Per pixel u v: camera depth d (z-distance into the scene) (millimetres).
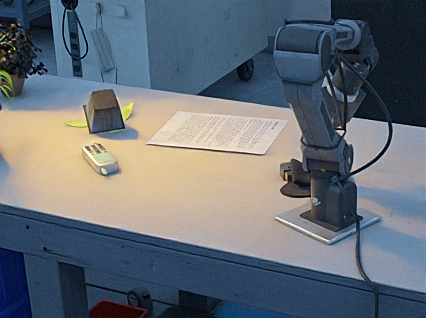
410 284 1745
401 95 3359
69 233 2054
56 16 4456
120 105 2600
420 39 3246
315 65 1683
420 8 3207
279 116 2485
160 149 2329
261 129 2412
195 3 4607
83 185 2169
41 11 5881
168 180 2175
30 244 2118
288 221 1960
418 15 3219
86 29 4408
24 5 5721
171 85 4527
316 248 1876
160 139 2381
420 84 3303
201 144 2345
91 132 2427
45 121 2520
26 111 2589
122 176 2203
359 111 3477
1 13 5860
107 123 2417
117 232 1991
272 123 2444
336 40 1808
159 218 2014
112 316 2771
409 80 3322
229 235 1937
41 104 2631
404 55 3300
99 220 2016
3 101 2664
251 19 5149
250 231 1948
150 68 4344
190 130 2425
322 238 1893
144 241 1968
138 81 4387
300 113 1771
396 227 1937
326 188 1914
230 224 1978
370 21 3328
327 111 1801
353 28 1904
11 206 2096
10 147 2377
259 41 5273
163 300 2849
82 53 4468
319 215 1943
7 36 2669
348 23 1907
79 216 2036
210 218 2005
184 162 2257
